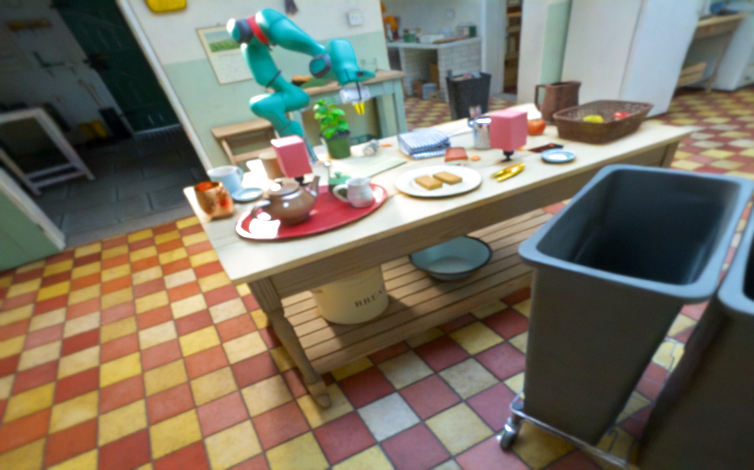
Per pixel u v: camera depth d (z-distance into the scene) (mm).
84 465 1307
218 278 2169
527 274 1661
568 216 843
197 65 2408
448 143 1392
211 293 2056
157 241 2628
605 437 1196
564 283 707
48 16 4460
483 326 1646
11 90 4668
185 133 5176
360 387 1452
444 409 1339
